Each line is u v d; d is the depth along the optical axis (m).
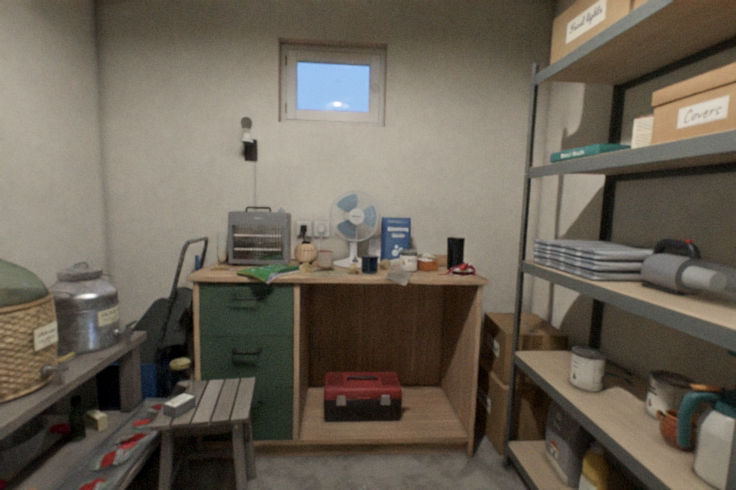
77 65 1.880
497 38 2.164
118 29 2.022
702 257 1.255
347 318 2.279
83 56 1.922
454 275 1.825
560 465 1.550
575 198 1.944
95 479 1.225
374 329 2.298
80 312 1.408
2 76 1.469
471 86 2.184
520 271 1.673
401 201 2.231
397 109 2.170
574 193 1.953
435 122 2.193
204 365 1.711
